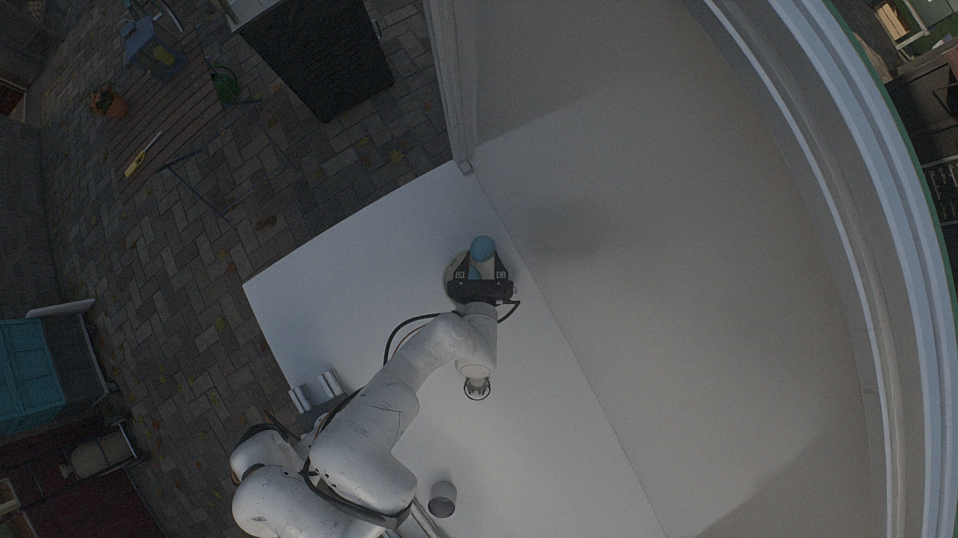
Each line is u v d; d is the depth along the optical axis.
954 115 1.049
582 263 0.463
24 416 0.911
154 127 0.998
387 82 1.683
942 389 0.060
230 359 1.684
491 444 0.910
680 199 0.198
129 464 1.452
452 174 0.935
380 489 0.356
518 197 0.610
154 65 0.962
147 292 1.688
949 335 0.057
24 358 1.028
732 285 0.186
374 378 0.464
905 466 0.070
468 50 0.407
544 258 0.673
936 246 0.058
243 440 0.558
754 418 0.215
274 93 1.740
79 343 1.459
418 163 1.726
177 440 1.659
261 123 1.732
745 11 0.071
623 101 0.198
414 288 0.924
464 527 0.900
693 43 0.123
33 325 1.157
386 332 0.919
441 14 0.369
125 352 1.674
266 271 0.922
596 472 0.909
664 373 0.363
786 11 0.060
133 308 1.685
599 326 0.540
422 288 0.924
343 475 0.347
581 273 0.491
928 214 0.059
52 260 1.677
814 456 0.154
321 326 0.918
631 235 0.289
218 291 1.695
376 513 0.345
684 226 0.208
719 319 0.216
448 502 0.898
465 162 0.910
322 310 0.920
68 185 1.713
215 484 1.650
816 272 0.119
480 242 0.791
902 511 0.071
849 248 0.077
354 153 1.727
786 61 0.068
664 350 0.336
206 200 1.713
